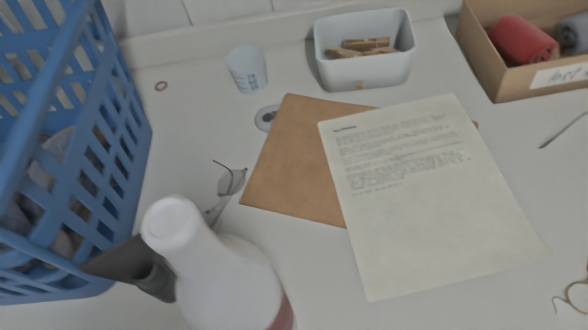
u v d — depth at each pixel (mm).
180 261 244
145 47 728
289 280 491
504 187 517
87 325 496
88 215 510
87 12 439
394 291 465
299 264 501
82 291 481
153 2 696
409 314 449
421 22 724
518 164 535
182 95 707
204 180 595
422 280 467
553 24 668
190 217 230
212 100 689
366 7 696
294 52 728
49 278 419
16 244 340
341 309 463
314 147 595
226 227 545
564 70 551
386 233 502
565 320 423
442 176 533
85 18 434
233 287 285
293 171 576
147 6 702
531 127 564
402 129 589
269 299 313
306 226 529
